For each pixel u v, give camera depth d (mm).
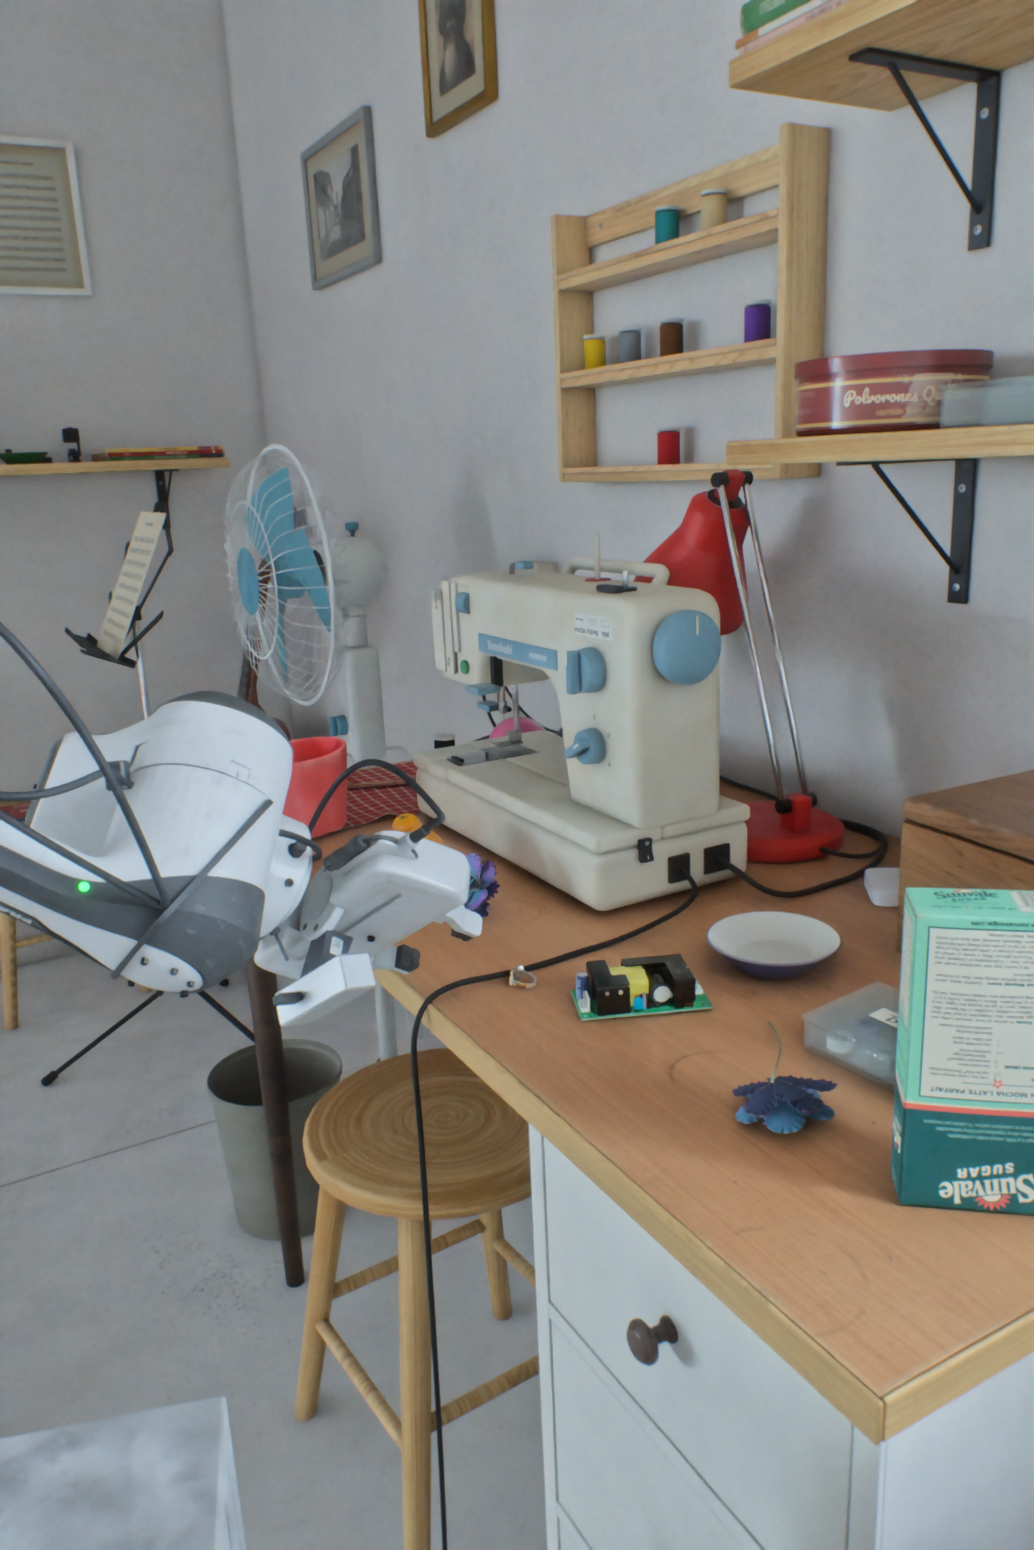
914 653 1186
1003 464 1058
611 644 1025
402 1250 1182
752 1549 666
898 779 1234
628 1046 826
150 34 2584
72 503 2711
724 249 1288
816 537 1280
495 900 1114
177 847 636
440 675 2212
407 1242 1178
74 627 2772
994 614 1093
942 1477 583
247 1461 1397
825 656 1299
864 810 1286
